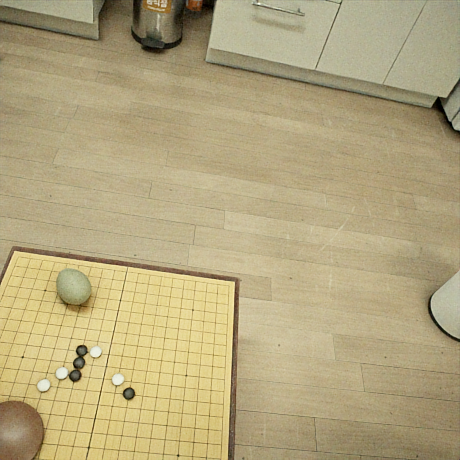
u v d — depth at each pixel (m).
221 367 0.838
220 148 1.601
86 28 1.828
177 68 1.849
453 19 1.676
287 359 1.157
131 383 0.787
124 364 0.805
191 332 0.868
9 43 1.730
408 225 1.553
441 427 1.126
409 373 1.202
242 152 1.611
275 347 1.170
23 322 0.814
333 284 1.333
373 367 1.191
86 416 0.740
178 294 0.913
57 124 1.511
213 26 1.736
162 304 0.892
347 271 1.374
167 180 1.455
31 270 0.880
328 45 1.778
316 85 1.983
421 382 1.192
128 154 1.491
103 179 1.403
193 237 1.335
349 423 1.086
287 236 1.411
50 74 1.664
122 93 1.680
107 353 0.811
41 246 1.214
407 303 1.345
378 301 1.328
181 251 1.296
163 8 1.774
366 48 1.781
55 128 1.498
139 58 1.839
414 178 1.719
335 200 1.556
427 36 1.732
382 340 1.248
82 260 0.936
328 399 1.113
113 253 1.246
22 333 0.802
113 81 1.713
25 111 1.519
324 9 1.668
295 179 1.580
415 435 1.100
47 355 0.787
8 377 0.752
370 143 1.800
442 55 1.791
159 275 0.932
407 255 1.465
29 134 1.458
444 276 1.441
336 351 1.199
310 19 1.700
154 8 1.772
